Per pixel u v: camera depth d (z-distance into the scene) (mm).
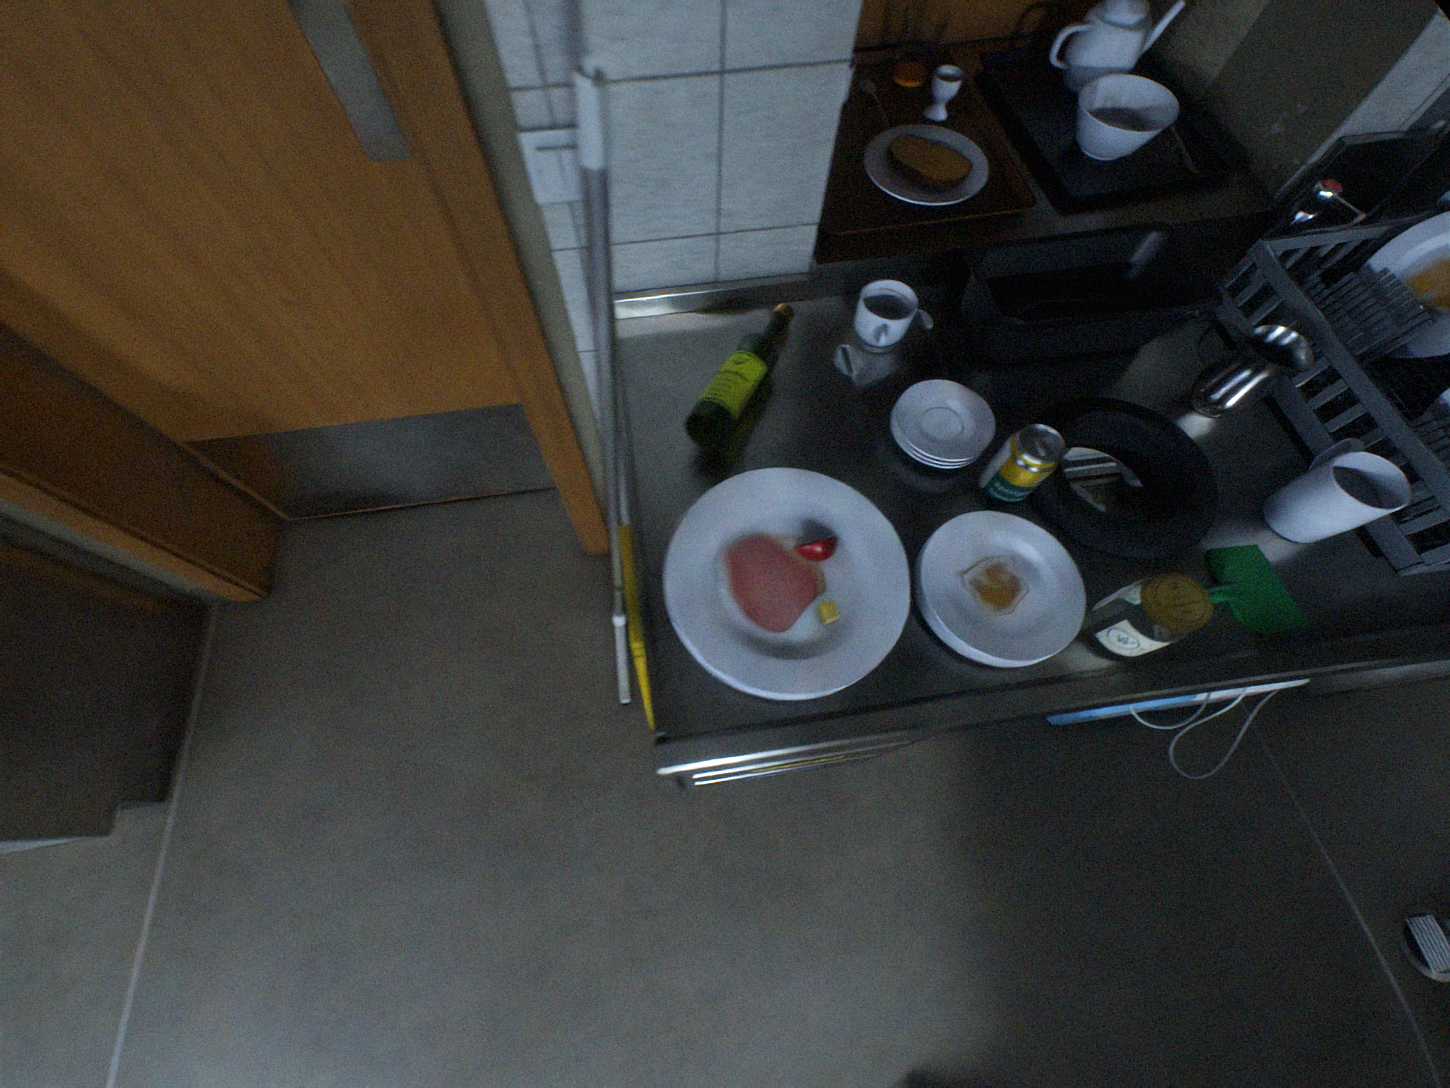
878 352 918
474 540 1761
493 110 677
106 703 1359
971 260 859
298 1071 1262
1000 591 728
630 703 1568
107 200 922
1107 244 893
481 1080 1253
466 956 1339
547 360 1015
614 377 742
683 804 1467
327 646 1631
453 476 1695
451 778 1492
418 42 602
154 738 1465
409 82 630
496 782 1488
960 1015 1296
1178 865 1415
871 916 1370
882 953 1341
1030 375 900
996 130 1030
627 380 895
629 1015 1295
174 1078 1261
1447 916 1378
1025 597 726
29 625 1228
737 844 1431
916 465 834
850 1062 1263
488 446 1594
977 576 737
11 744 1172
